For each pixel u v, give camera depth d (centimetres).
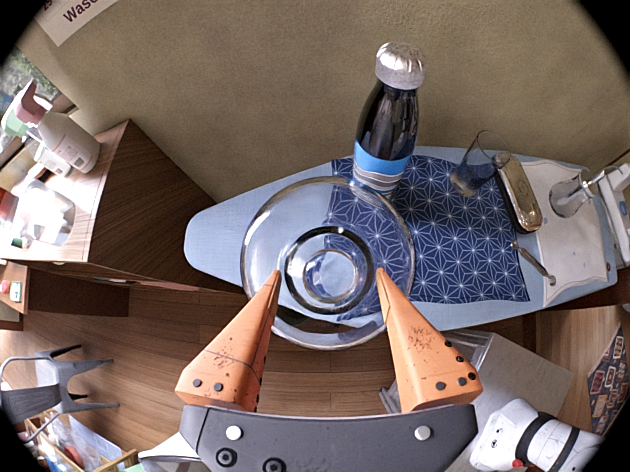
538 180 37.2
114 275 56.0
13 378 103.1
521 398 38.0
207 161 56.0
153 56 25.2
